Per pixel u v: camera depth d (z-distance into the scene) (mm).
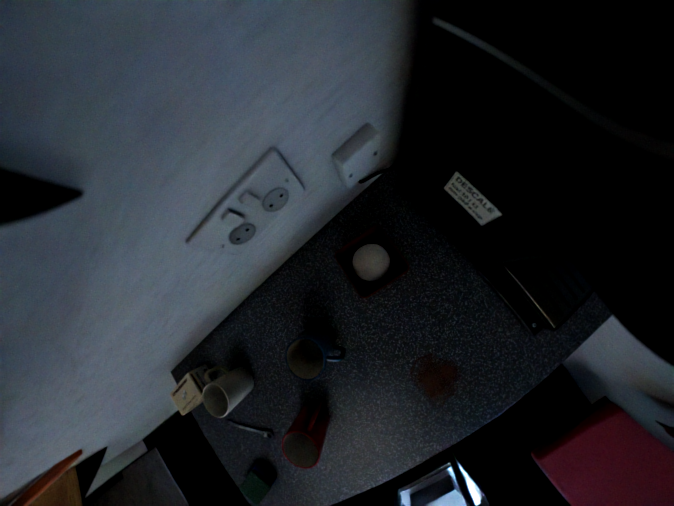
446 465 909
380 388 353
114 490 1911
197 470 1524
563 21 63
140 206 132
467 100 130
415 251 357
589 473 517
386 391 350
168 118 102
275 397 410
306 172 235
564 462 538
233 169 165
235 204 190
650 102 61
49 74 58
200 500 1499
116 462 1361
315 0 92
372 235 364
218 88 107
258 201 201
